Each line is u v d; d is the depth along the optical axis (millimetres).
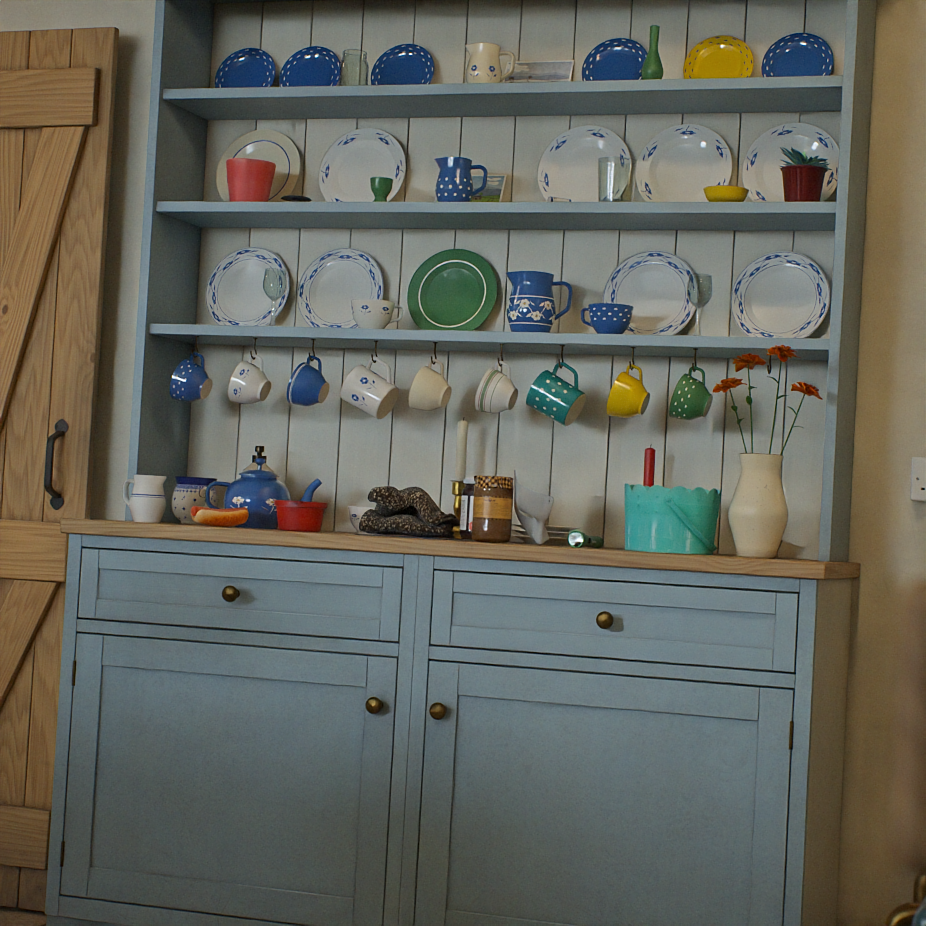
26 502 4495
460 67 4273
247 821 3876
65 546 4426
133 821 3955
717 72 4070
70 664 4009
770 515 3636
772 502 3642
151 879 3928
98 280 4454
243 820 3879
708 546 3756
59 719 4011
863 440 3981
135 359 4230
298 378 4109
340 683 3820
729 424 4050
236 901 3868
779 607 3558
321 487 4331
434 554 3759
